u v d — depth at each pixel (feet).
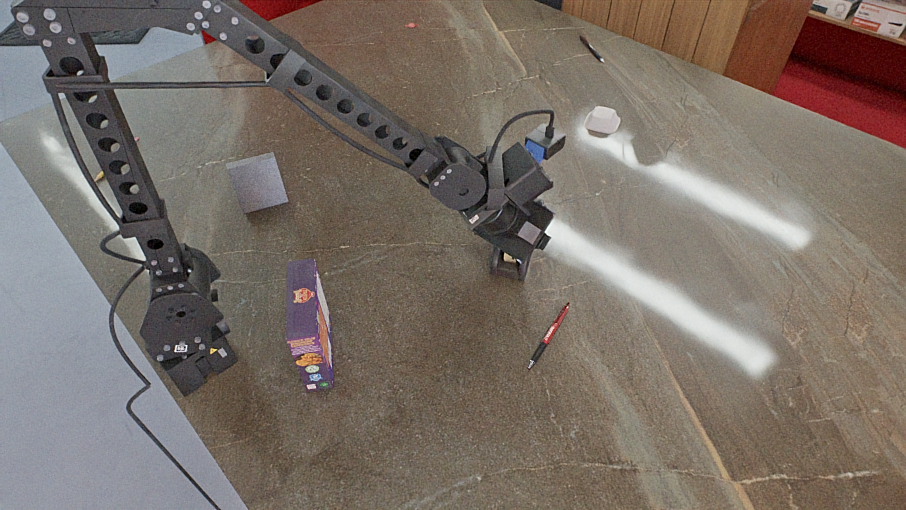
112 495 5.214
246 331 2.835
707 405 2.519
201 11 1.557
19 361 6.210
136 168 1.881
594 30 4.900
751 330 2.783
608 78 4.371
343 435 2.456
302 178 3.630
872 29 8.513
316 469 2.357
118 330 6.465
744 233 3.228
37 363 6.188
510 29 4.941
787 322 2.811
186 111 4.173
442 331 2.813
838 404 2.510
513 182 2.424
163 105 4.232
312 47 4.790
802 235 3.209
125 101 4.279
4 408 5.830
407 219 3.357
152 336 2.332
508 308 2.901
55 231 7.577
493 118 4.040
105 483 5.289
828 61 9.979
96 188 1.852
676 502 2.242
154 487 5.256
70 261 7.203
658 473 2.320
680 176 3.574
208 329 2.407
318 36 4.920
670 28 5.489
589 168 3.644
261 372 2.674
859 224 3.259
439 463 2.365
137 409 5.794
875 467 2.320
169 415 5.743
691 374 2.625
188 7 1.522
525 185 2.445
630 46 4.701
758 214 3.330
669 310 2.873
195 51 4.781
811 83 9.676
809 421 2.459
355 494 2.286
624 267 3.073
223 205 3.470
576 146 3.802
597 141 3.835
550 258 3.127
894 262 3.061
